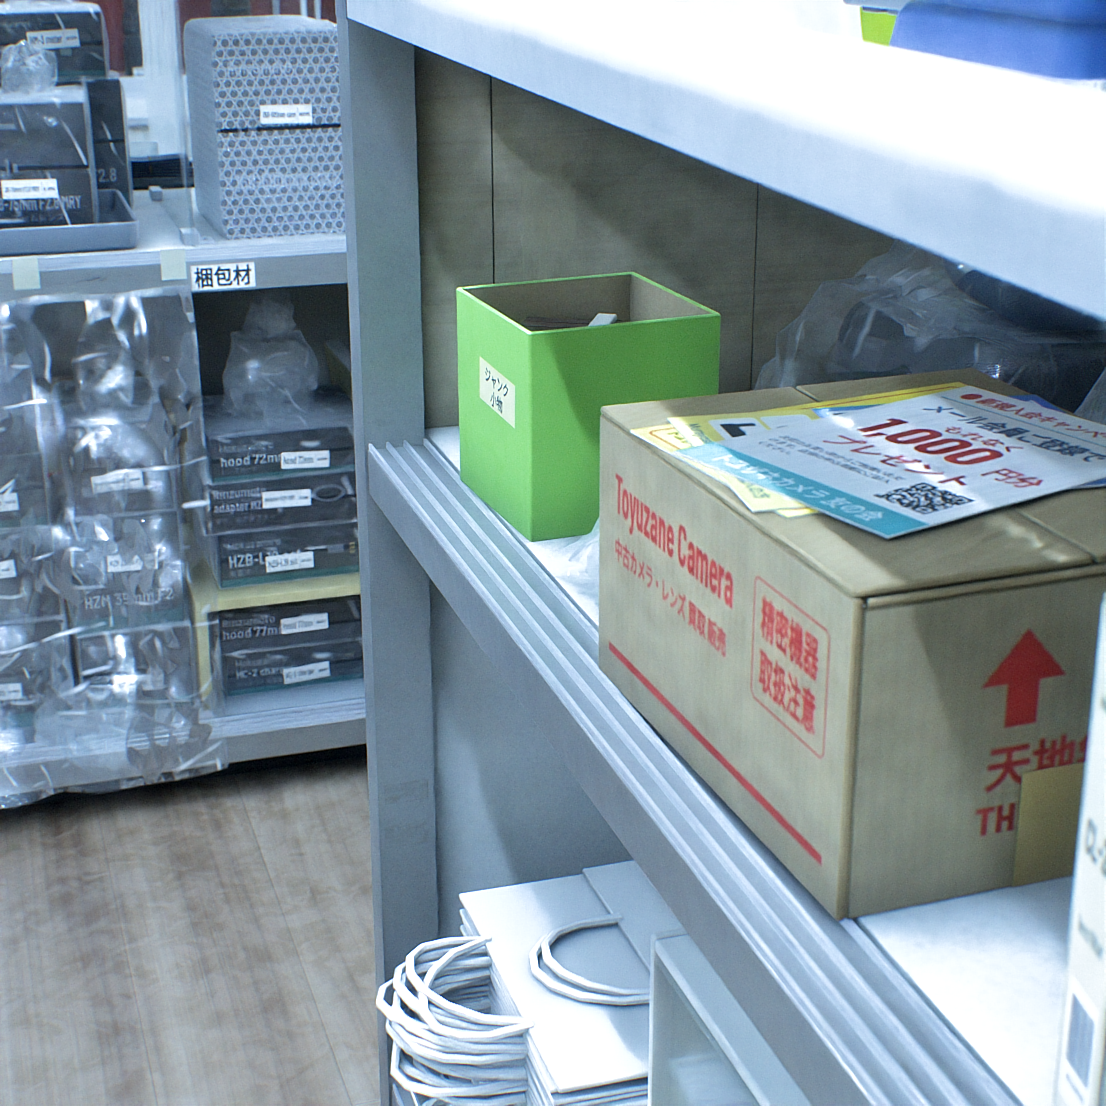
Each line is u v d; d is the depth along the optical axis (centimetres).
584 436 110.0
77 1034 168.1
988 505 75.1
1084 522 74.0
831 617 69.4
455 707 140.5
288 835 201.2
